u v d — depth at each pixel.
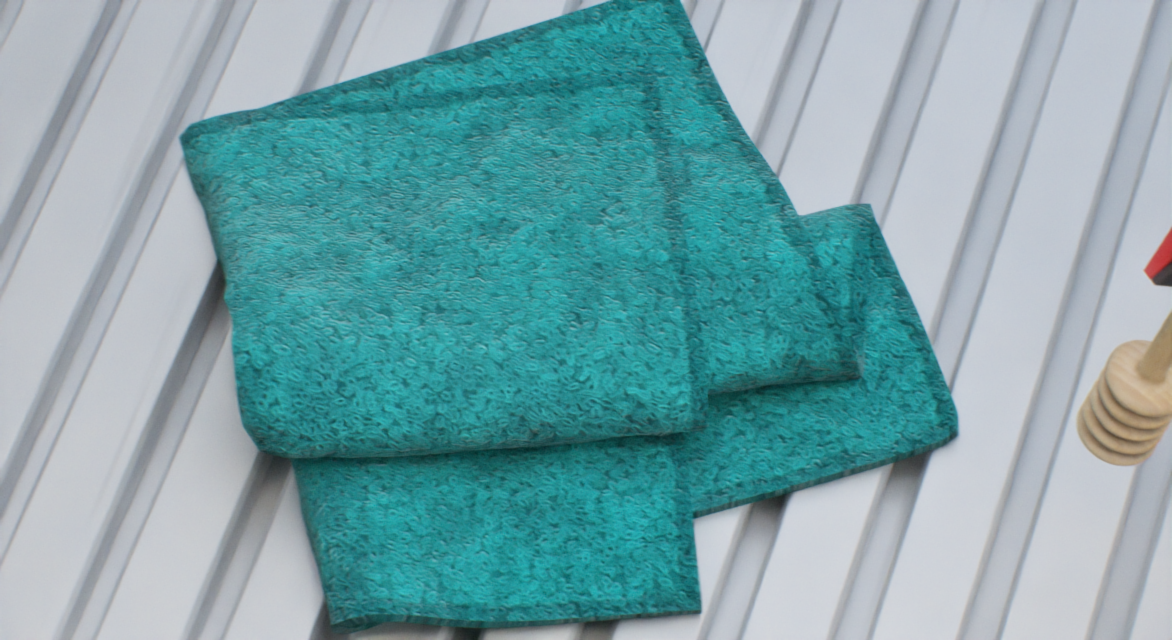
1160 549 0.875
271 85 0.943
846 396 0.891
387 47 0.948
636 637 0.866
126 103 0.942
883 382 0.893
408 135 0.925
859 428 0.887
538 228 0.895
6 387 0.902
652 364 0.870
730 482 0.881
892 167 0.942
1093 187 0.924
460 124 0.926
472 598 0.861
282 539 0.880
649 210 0.898
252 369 0.859
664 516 0.873
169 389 0.904
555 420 0.866
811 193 0.925
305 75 0.946
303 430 0.860
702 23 0.965
